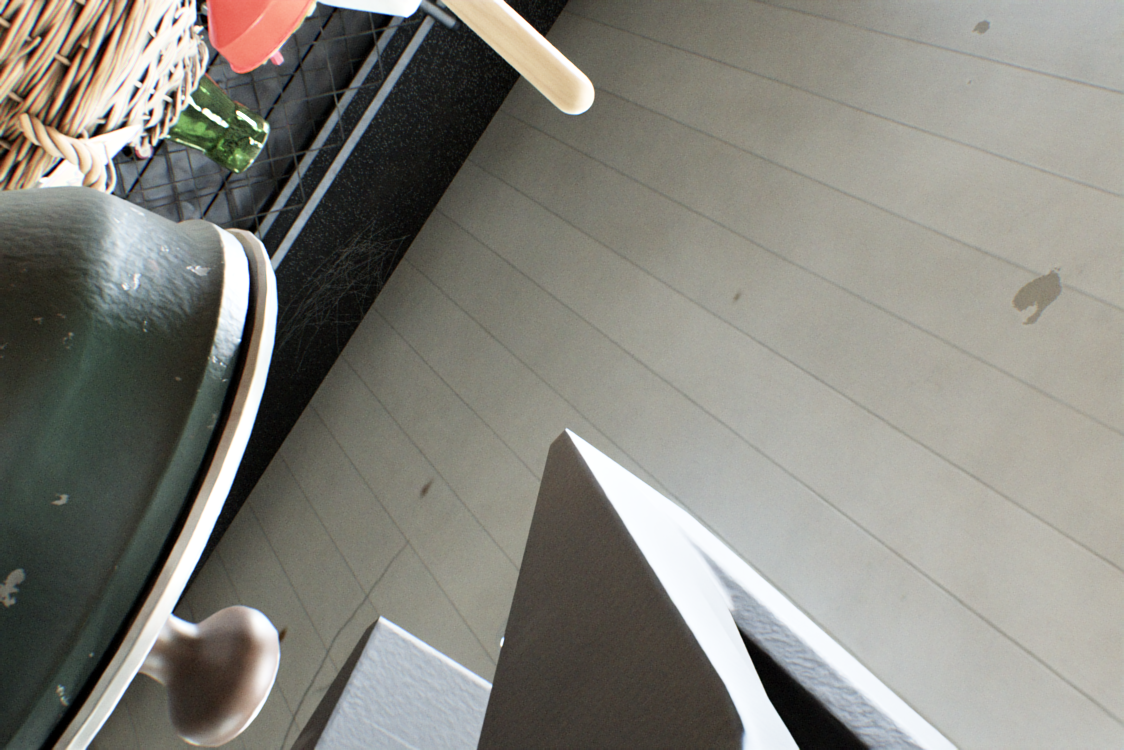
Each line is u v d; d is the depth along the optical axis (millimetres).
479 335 3631
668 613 78
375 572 3476
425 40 4062
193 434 256
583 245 3458
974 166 2581
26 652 248
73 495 249
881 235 2681
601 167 3565
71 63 1209
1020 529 2150
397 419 3749
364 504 3671
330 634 3499
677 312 3048
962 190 2576
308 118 3974
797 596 2421
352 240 4128
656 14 3716
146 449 254
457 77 4106
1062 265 2324
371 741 119
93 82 1212
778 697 98
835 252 2756
